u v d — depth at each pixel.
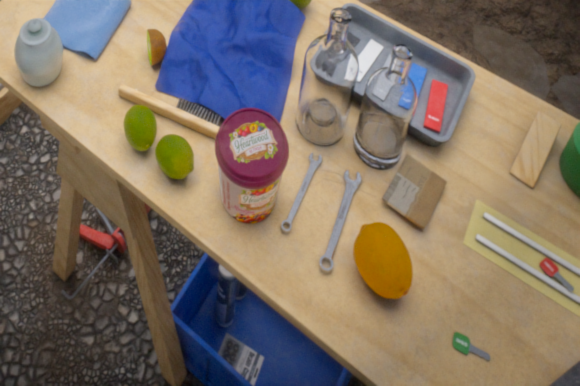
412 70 1.200
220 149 0.946
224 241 0.979
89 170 1.306
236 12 1.271
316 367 1.628
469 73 1.167
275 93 1.160
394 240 0.906
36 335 1.679
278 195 1.033
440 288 0.938
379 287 0.894
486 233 0.995
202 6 1.306
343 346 0.882
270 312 1.716
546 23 2.872
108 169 1.070
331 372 1.621
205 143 1.096
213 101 1.122
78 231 1.635
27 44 1.123
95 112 1.134
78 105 1.144
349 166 1.071
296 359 1.639
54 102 1.147
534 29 2.874
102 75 1.190
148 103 1.130
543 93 2.681
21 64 1.137
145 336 1.682
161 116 1.131
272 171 0.922
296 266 0.955
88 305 1.731
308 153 1.086
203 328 1.686
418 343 0.886
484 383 0.854
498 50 2.834
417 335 0.893
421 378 0.857
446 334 0.895
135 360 1.640
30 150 2.058
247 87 1.174
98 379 1.612
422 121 1.130
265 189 0.939
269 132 0.967
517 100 1.170
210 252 0.976
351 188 1.038
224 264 0.965
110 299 1.743
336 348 0.880
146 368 1.631
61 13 1.283
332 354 0.886
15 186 1.964
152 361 1.642
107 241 1.805
